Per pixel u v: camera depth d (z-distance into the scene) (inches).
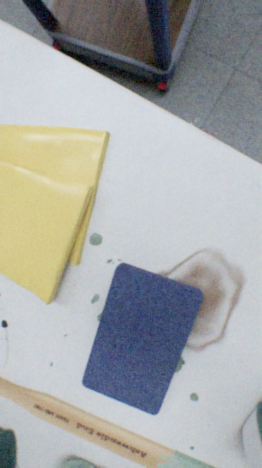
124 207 7.45
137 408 7.90
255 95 37.82
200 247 7.25
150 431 8.41
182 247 7.34
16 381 9.04
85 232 7.64
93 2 33.83
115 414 8.54
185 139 6.89
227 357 7.59
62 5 34.55
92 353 7.88
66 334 8.38
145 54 33.70
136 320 7.47
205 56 38.18
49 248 7.33
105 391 8.00
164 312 7.29
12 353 8.89
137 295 7.35
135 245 7.56
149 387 7.72
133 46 33.80
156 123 6.96
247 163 6.72
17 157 7.49
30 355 8.77
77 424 8.68
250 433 7.23
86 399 8.65
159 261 7.51
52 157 7.42
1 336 8.86
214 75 38.36
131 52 33.95
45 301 7.74
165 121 6.91
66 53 40.74
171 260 7.45
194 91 39.16
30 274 7.64
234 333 7.45
